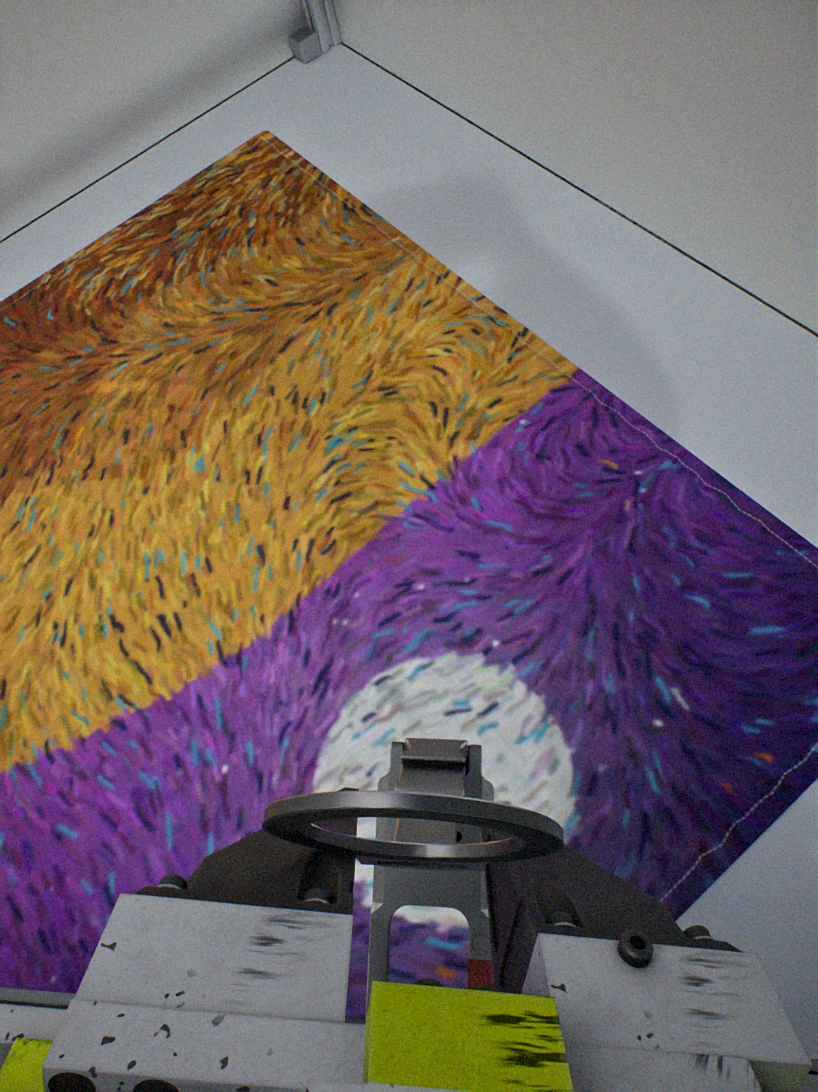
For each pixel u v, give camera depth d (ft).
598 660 1.180
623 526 1.276
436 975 1.020
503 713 1.166
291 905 0.445
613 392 1.404
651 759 1.102
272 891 0.459
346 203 1.751
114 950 0.394
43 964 1.104
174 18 1.800
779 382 1.359
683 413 1.361
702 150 1.333
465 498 1.348
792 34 1.080
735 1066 0.377
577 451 1.356
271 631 1.289
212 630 1.307
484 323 1.524
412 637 1.245
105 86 1.803
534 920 0.463
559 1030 0.348
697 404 1.365
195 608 1.332
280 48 2.016
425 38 1.751
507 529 1.307
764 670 1.134
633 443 1.346
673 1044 0.387
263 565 1.350
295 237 1.725
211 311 1.659
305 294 1.638
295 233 1.731
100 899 1.133
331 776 1.163
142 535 1.419
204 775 1.193
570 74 1.466
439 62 1.767
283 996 0.383
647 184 1.490
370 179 1.780
